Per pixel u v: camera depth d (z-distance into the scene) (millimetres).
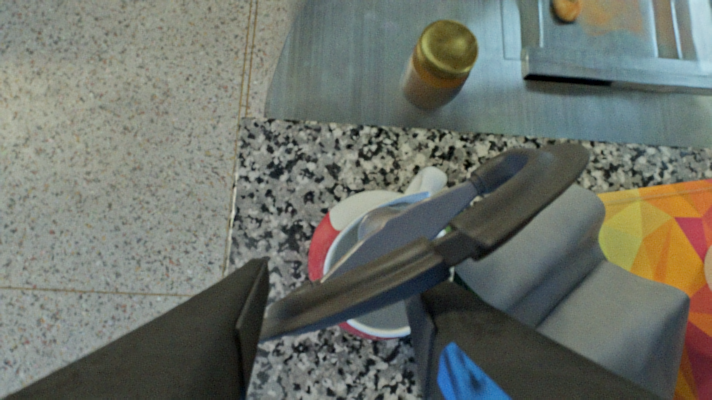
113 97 1332
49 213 1234
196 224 1263
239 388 91
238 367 90
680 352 304
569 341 288
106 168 1278
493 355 77
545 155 131
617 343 278
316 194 340
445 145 359
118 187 1268
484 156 359
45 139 1283
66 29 1372
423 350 95
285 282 322
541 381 70
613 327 284
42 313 1170
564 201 319
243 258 323
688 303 283
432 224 171
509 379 70
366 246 169
